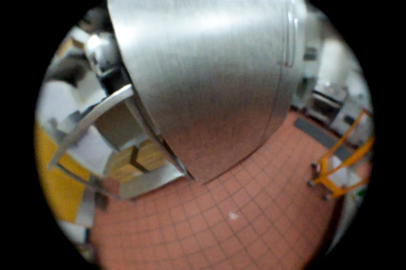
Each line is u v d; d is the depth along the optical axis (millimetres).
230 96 254
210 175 564
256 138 594
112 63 200
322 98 628
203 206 597
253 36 141
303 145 755
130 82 349
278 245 197
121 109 645
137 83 123
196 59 147
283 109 615
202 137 304
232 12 80
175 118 214
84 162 595
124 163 551
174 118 213
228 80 215
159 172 691
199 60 151
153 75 131
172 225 479
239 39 141
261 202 512
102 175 888
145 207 598
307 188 407
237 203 565
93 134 1017
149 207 601
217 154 428
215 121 288
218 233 406
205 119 263
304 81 991
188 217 533
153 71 126
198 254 284
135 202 630
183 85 174
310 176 465
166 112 193
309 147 695
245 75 227
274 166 714
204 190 710
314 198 305
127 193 529
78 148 575
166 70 137
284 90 425
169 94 171
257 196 561
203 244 349
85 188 436
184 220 514
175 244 348
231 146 452
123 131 774
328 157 458
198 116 245
